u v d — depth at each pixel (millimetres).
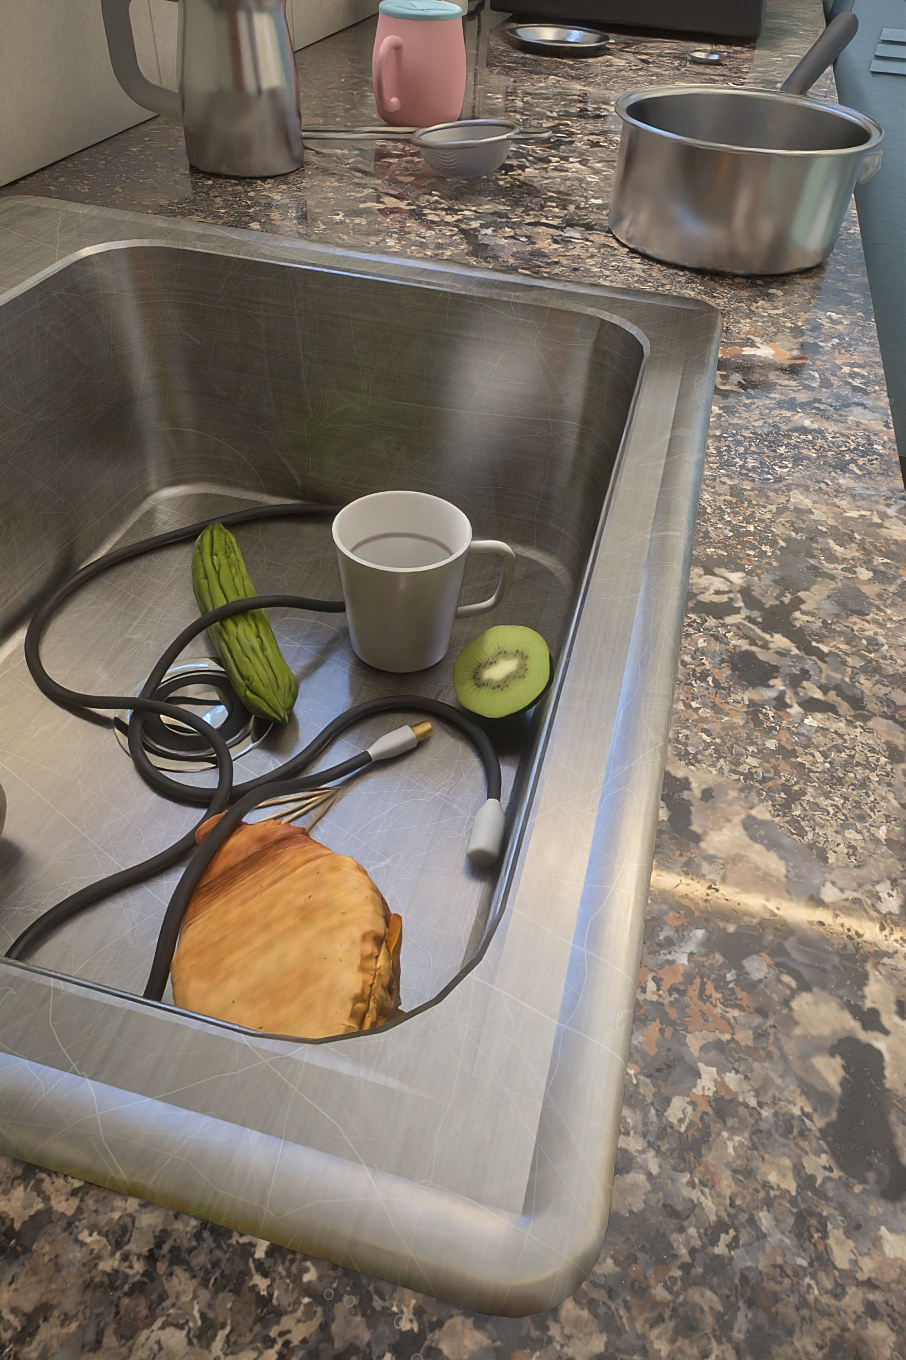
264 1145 195
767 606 344
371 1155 195
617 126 858
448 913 434
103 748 497
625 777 273
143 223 598
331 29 1093
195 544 592
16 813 463
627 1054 216
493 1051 213
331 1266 182
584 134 831
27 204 611
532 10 1210
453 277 560
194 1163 191
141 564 615
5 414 519
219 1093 203
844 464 424
